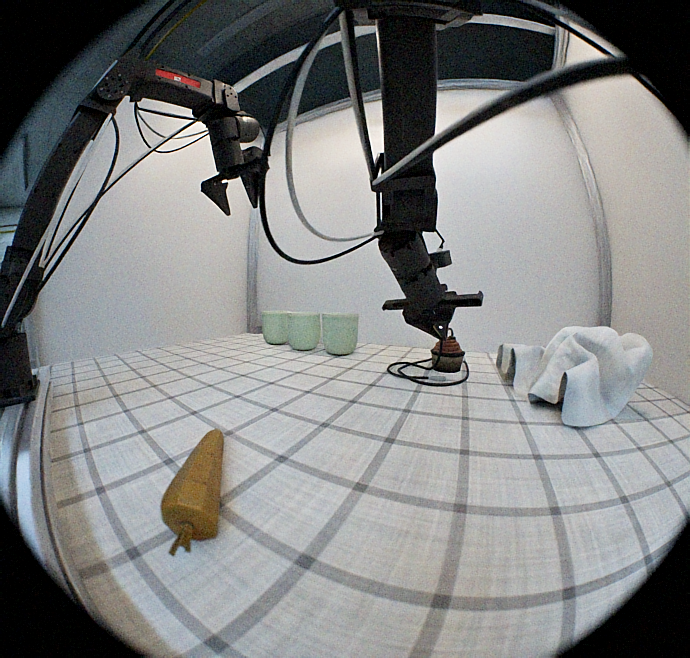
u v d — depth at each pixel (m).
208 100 0.240
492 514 0.099
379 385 0.348
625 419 0.142
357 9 0.055
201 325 0.706
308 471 0.155
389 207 0.300
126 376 0.299
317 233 0.217
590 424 0.153
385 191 0.228
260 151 0.402
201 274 0.689
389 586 0.064
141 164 0.404
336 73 0.992
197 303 0.686
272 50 0.664
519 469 0.135
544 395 0.223
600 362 0.189
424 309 0.342
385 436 0.207
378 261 0.678
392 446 0.190
